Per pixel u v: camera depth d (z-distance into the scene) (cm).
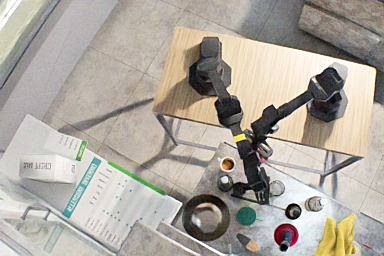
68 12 238.7
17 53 211.0
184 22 289.2
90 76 285.5
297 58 184.8
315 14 238.9
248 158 142.9
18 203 135.4
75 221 161.5
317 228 160.7
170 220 164.3
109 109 277.9
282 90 181.6
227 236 163.5
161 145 268.2
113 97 279.8
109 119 276.1
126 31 291.8
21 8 218.6
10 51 211.6
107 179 164.7
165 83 187.5
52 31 233.4
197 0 292.9
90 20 267.6
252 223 153.4
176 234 119.0
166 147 267.6
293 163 257.3
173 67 189.2
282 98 180.7
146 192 162.0
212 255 116.5
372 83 178.5
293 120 177.8
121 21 294.4
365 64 269.1
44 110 269.2
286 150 259.8
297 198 164.6
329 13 227.1
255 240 162.0
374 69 180.0
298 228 161.5
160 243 85.7
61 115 280.3
